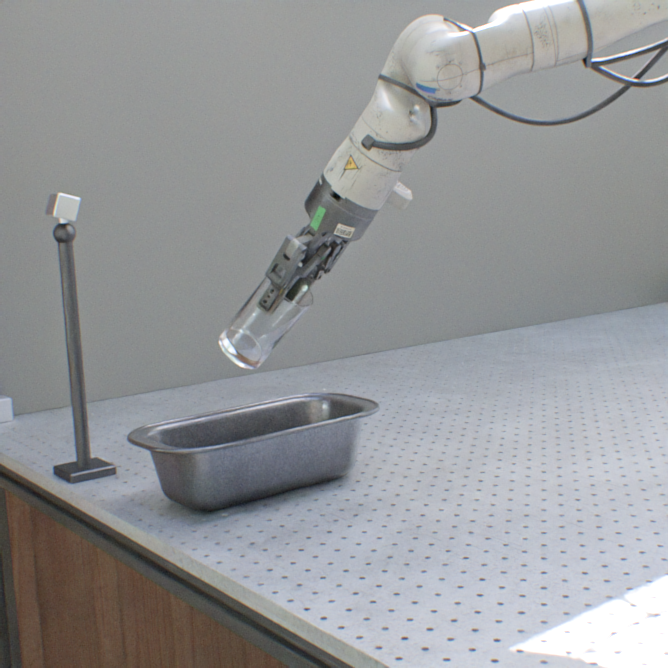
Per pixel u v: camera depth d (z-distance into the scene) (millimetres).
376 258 2152
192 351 1939
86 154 1798
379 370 1985
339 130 2077
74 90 1778
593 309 2516
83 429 1379
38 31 1737
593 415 1566
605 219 2514
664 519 1115
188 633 2109
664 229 2634
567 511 1155
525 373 1889
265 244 2006
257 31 1960
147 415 1717
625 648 832
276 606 951
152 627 2076
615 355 2010
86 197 1804
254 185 1982
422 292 2225
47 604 1951
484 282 2318
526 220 2373
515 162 2341
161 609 2084
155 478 1361
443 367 1982
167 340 1909
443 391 1779
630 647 833
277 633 998
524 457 1368
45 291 1778
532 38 1138
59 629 1968
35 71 1739
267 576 1016
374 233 2144
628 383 1766
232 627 1047
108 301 1841
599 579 968
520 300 2382
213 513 1211
